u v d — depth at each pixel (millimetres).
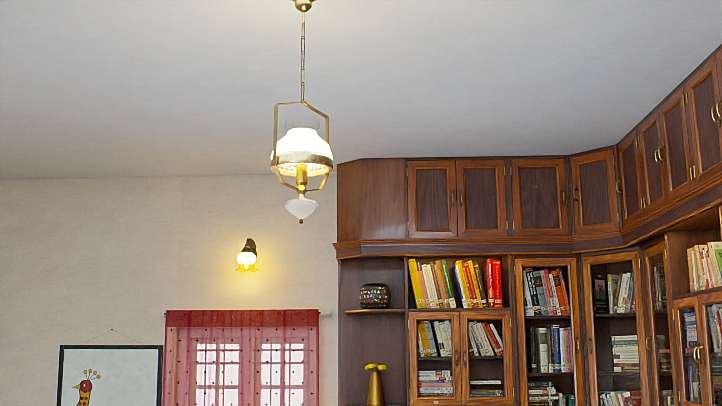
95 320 4785
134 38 2799
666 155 3475
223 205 4906
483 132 4037
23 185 4983
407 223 4450
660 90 3398
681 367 3630
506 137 4133
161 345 4710
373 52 2958
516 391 4349
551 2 2539
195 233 4875
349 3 2542
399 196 4483
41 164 4619
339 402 4618
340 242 4518
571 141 4218
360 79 3248
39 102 3488
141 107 3581
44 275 4856
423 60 3043
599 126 3940
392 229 4445
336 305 4751
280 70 3137
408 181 4499
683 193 3211
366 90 3384
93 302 4809
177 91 3371
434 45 2895
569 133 4064
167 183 4949
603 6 2568
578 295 4448
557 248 4384
